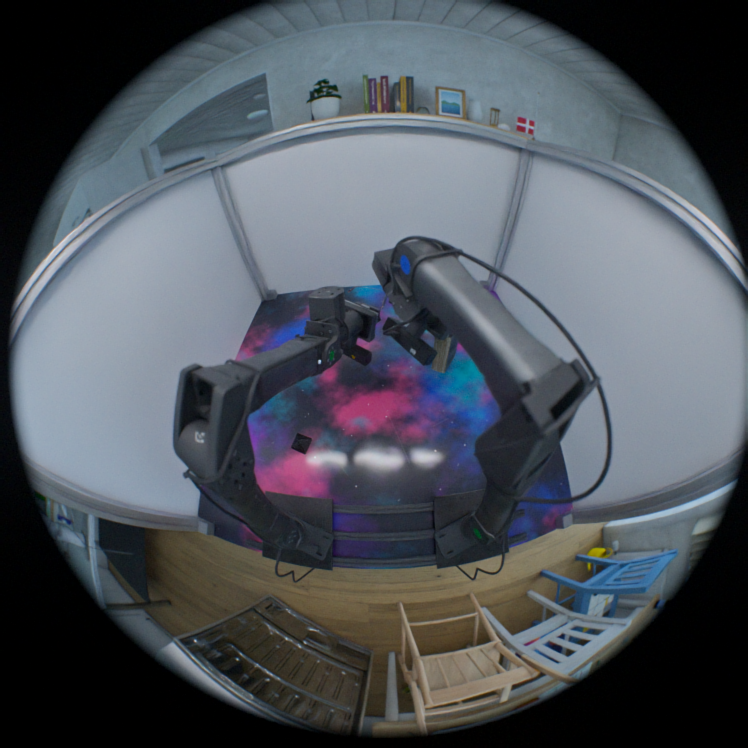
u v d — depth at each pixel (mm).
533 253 593
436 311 230
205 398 191
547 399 125
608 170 160
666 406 156
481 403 607
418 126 396
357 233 750
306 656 303
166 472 333
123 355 251
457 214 677
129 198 153
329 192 607
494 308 182
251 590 706
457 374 670
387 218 703
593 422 375
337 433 573
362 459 530
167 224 323
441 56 303
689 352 103
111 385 211
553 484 434
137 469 241
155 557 596
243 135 2021
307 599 733
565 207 376
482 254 812
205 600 530
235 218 595
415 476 498
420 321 370
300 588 780
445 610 676
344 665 306
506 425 149
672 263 112
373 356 722
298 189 582
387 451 541
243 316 793
